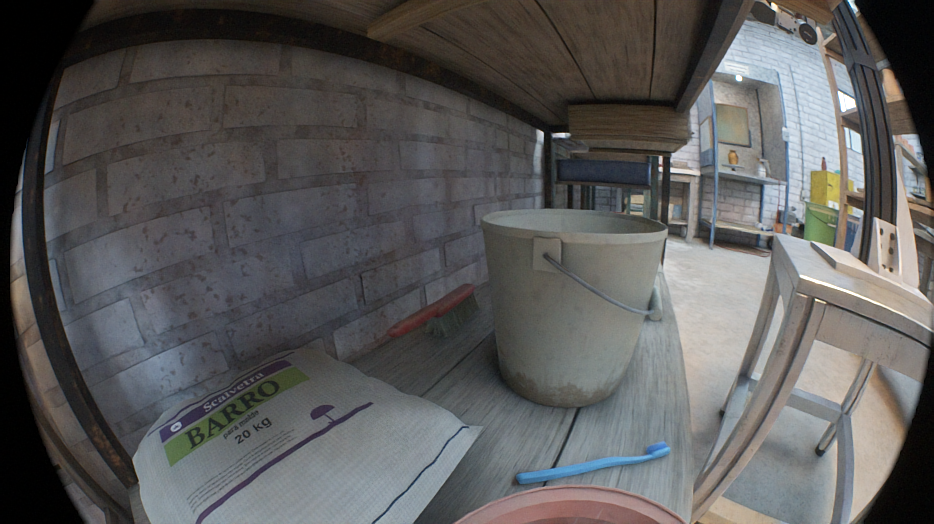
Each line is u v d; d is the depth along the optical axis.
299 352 0.283
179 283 0.264
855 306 0.081
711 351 0.766
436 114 0.709
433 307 0.531
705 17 0.211
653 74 0.503
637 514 0.138
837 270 0.137
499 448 0.296
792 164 1.801
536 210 0.500
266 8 0.209
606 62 0.496
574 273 0.279
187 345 0.274
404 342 0.540
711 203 2.618
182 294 0.269
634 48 0.400
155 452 0.093
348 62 0.448
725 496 0.285
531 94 0.803
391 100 0.570
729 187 2.433
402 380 0.426
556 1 0.293
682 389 0.344
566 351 0.316
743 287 1.267
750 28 1.451
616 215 0.449
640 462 0.243
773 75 1.247
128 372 0.172
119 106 0.112
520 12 0.337
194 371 0.281
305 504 0.117
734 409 0.365
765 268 1.581
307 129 0.419
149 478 0.071
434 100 0.690
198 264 0.292
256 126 0.335
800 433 0.302
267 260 0.397
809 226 0.835
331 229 0.505
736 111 2.059
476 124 0.883
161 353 0.232
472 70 0.606
